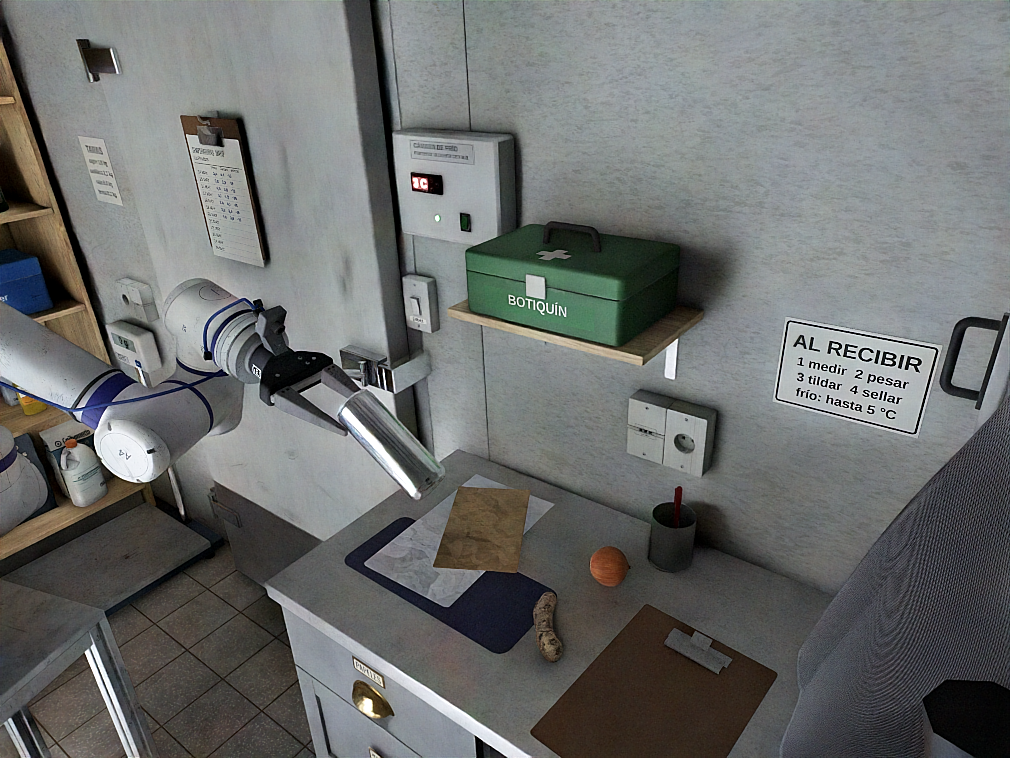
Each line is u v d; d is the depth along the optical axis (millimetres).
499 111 1280
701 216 1126
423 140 1336
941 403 1021
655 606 1217
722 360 1202
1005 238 902
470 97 1306
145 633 2422
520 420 1555
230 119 1597
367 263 1531
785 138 1009
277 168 1592
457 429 1699
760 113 1016
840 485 1161
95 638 1397
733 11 988
